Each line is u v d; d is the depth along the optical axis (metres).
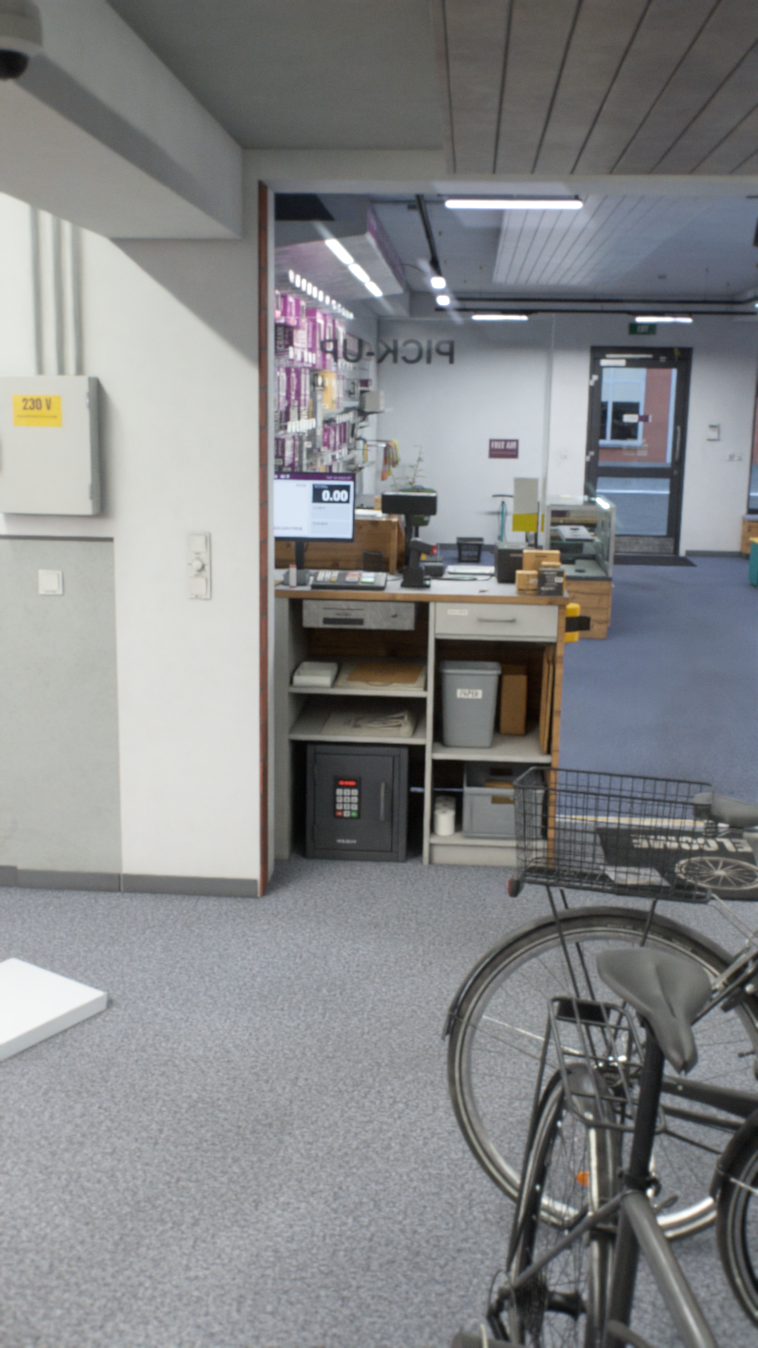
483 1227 2.784
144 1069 3.408
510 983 3.943
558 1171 2.990
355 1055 3.498
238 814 4.524
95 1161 2.999
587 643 9.409
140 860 4.586
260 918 4.398
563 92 2.272
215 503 4.302
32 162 2.771
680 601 11.432
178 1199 2.863
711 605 11.239
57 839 4.591
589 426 14.536
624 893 2.556
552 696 4.862
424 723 5.052
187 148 3.293
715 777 6.127
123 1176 2.943
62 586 4.392
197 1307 2.527
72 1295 2.554
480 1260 2.678
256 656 4.401
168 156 3.093
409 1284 2.602
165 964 4.034
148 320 4.194
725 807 2.548
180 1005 3.766
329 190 4.269
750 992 2.539
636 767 6.271
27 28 1.734
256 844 4.542
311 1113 3.213
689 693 7.866
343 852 4.948
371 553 5.093
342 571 5.229
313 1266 2.651
